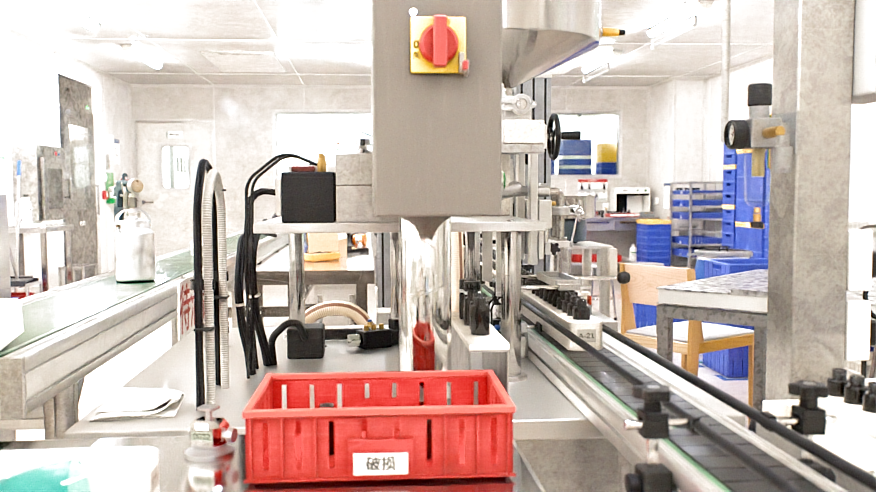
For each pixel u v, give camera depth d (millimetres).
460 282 1539
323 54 8752
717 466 858
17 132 7577
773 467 854
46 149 7690
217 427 1053
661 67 9815
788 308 1245
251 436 950
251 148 11276
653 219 10807
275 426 954
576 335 1396
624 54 8858
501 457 972
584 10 1617
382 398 1146
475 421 967
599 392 1202
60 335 1365
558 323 1523
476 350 1293
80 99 9388
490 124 1082
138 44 8128
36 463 879
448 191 1084
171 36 7715
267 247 4041
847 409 1082
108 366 5645
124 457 896
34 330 1411
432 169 1080
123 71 9931
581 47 1678
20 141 7640
